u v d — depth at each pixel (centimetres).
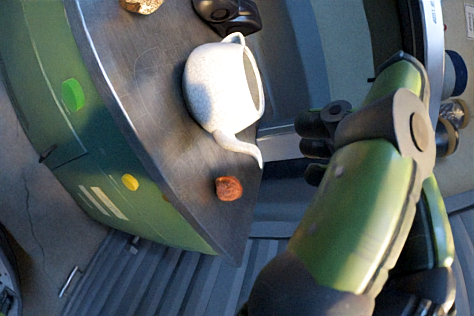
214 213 23.7
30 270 27.6
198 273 45.4
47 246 38.9
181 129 19.5
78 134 19.6
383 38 51.1
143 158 15.4
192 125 21.6
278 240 48.5
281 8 58.8
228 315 33.3
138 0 10.9
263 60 76.3
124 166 20.2
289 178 69.5
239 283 40.7
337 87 73.6
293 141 43.3
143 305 38.2
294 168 63.8
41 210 40.8
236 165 32.9
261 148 47.2
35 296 24.1
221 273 44.4
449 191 32.9
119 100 12.1
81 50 9.5
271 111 76.5
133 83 13.5
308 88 78.6
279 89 83.1
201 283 42.3
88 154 22.1
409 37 22.5
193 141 21.4
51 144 26.3
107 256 58.8
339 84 72.3
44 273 33.0
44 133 24.8
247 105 18.4
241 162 35.4
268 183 77.9
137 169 19.6
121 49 12.0
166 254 54.4
